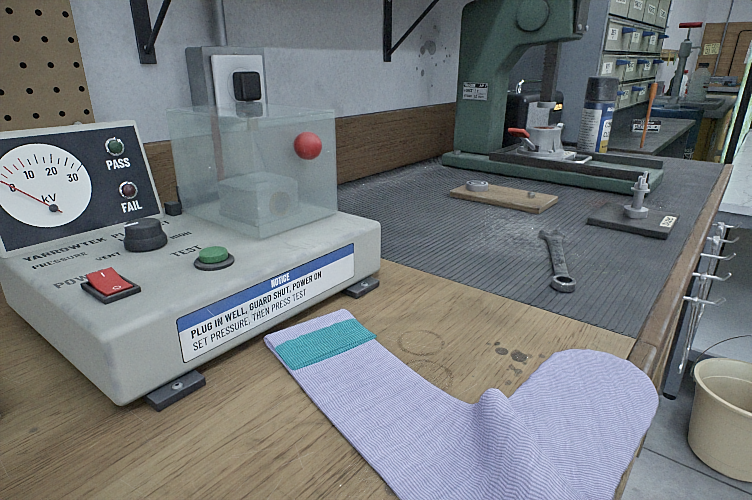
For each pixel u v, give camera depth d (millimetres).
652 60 1878
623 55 1501
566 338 434
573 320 464
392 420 330
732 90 4286
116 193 495
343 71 927
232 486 283
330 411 338
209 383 372
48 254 432
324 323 438
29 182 438
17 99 491
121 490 280
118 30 598
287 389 365
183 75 678
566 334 440
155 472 292
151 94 649
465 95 1068
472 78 1048
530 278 551
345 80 937
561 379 373
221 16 670
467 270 571
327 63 889
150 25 620
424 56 1128
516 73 1475
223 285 378
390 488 282
